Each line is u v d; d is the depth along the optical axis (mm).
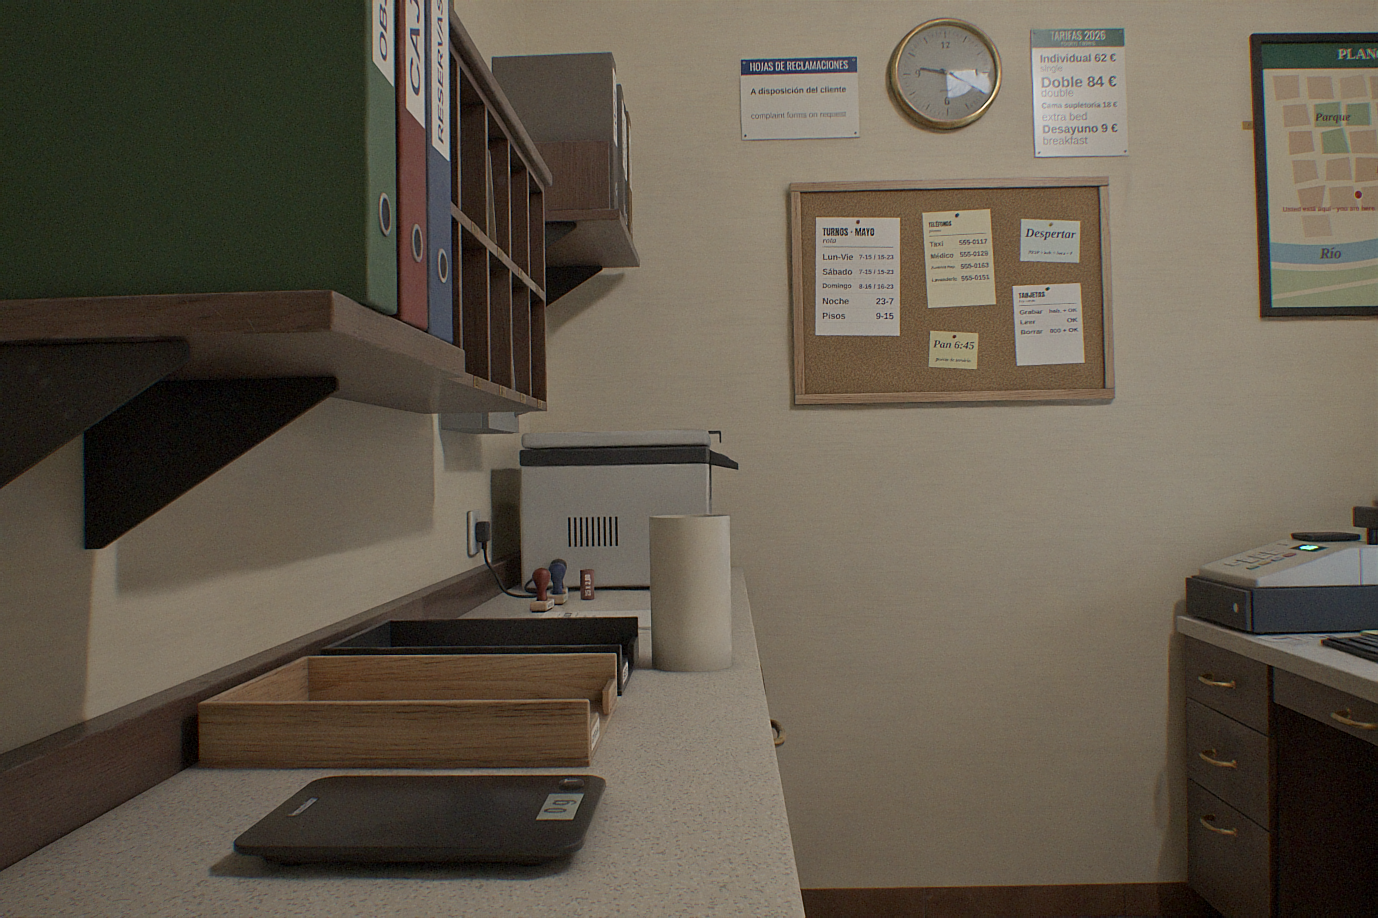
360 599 1559
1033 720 2903
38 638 818
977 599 2912
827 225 2924
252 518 1205
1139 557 2901
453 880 690
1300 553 2601
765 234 2943
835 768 2917
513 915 633
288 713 962
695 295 2947
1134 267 2912
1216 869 2658
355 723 960
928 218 2916
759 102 2944
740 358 2941
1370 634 2414
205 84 647
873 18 2943
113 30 648
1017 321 2905
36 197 647
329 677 1206
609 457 2376
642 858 725
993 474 2916
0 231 646
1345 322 2893
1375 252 2885
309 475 1375
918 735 2912
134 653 954
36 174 647
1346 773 2386
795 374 2912
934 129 2934
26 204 647
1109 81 2916
